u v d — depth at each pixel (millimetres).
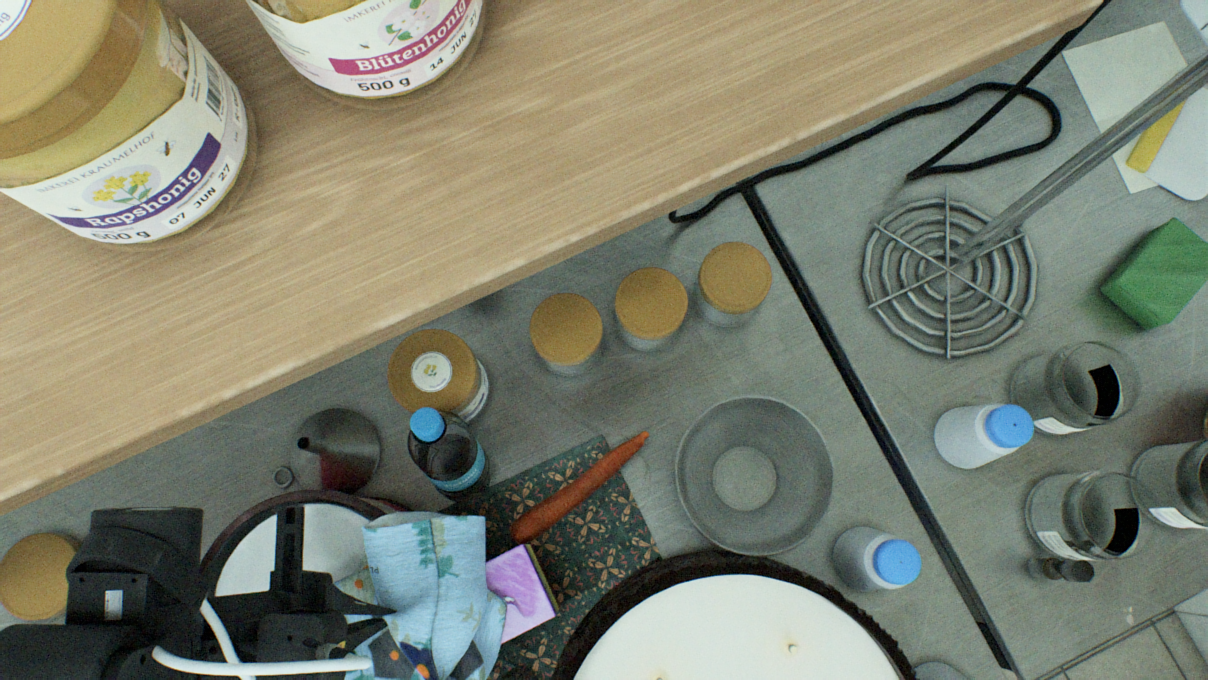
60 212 274
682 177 320
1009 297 891
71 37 224
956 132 940
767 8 335
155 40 252
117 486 860
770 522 829
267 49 332
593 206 317
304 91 328
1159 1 974
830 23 334
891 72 329
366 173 321
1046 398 875
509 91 328
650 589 709
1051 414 871
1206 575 836
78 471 304
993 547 843
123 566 500
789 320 894
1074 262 907
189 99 269
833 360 928
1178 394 875
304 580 597
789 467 844
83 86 227
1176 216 917
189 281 312
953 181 927
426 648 650
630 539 845
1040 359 884
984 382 879
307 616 511
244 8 336
